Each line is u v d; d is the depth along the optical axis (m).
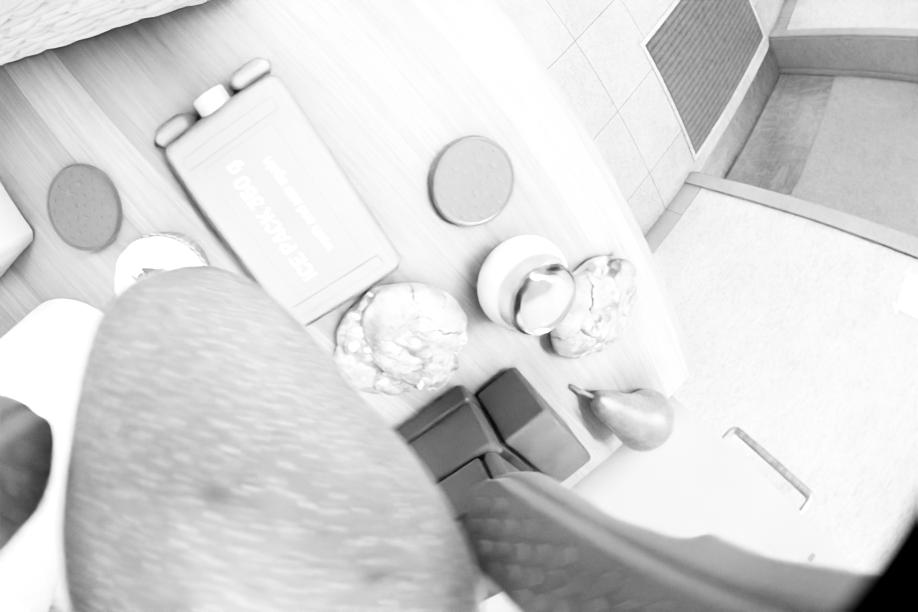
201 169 0.248
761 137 1.212
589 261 0.306
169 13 0.257
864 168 0.603
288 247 0.261
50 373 0.205
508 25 0.274
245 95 0.244
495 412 0.288
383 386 0.304
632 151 1.257
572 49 1.176
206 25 0.260
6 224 0.246
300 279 0.265
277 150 0.249
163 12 0.243
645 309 0.332
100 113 0.265
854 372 0.315
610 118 1.228
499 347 0.322
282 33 0.265
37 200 0.273
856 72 0.719
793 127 1.045
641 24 1.173
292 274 0.264
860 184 0.605
